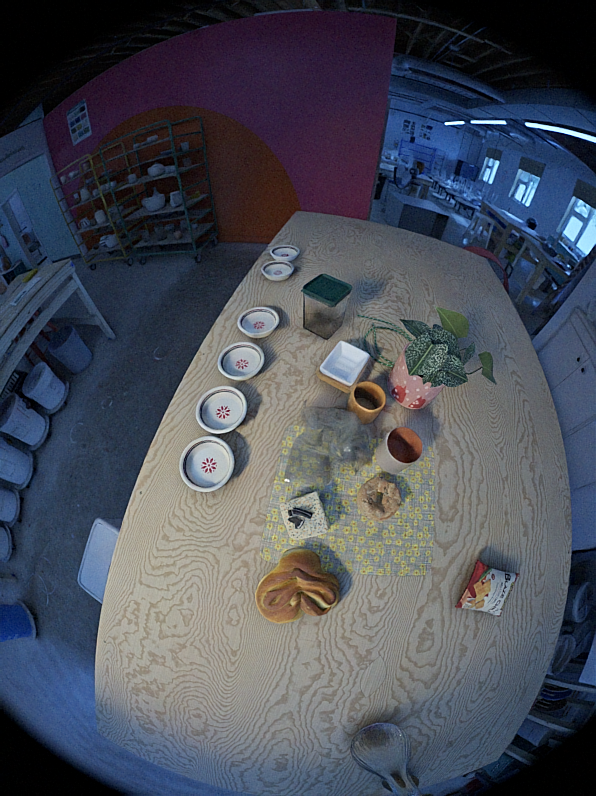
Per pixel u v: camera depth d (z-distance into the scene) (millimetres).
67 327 1529
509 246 2980
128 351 1822
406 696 258
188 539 428
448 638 324
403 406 589
